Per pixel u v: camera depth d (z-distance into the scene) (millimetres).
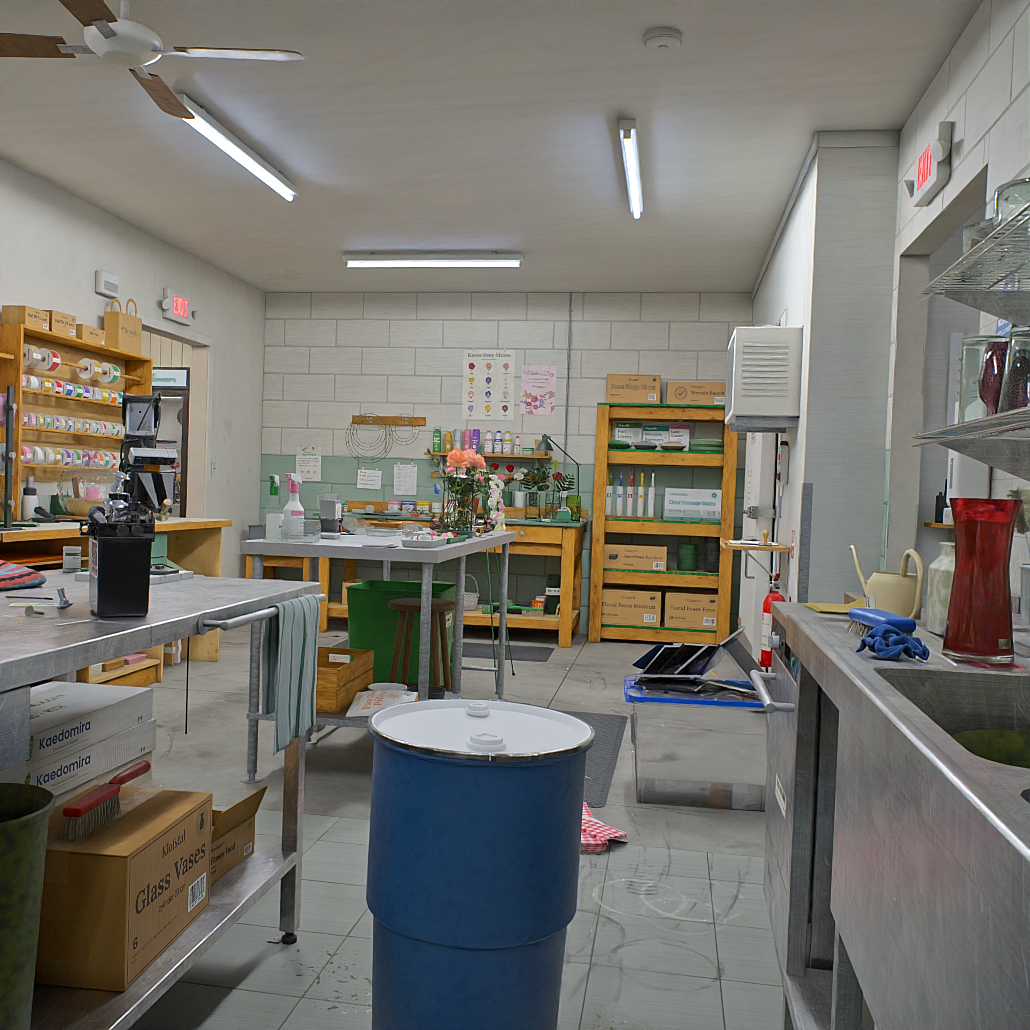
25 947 1471
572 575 7054
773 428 4973
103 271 5764
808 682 1889
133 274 6173
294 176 5056
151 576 2235
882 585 2005
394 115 4175
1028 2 2633
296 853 2372
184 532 6051
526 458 7820
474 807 1567
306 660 2116
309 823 3238
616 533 7712
